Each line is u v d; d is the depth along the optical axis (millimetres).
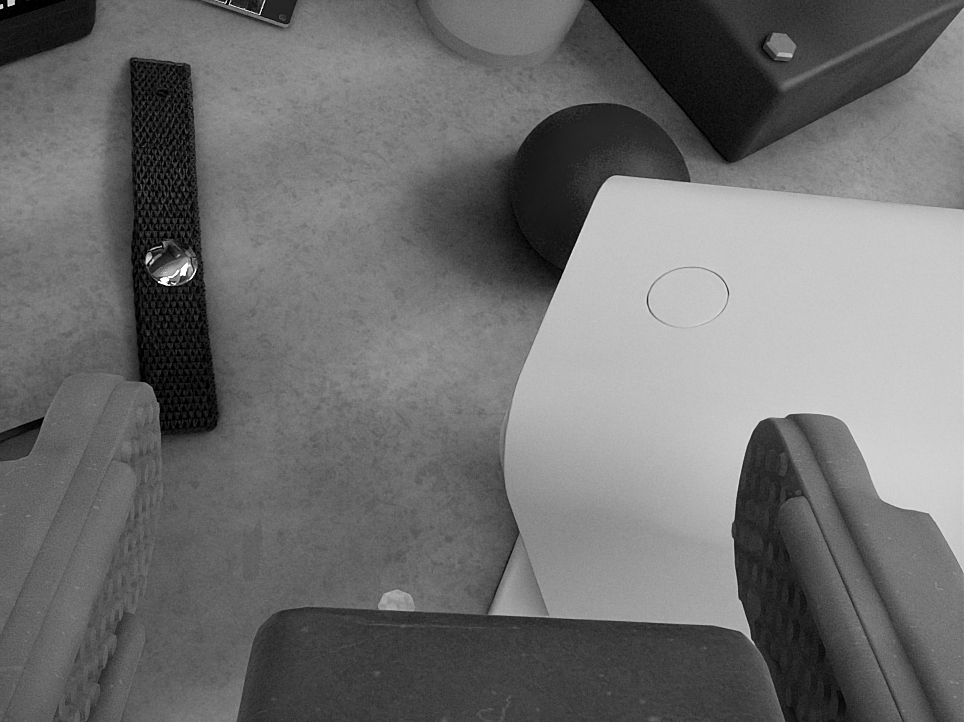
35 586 129
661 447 254
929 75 542
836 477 158
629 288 277
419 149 449
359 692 74
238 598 358
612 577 285
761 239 278
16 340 375
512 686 75
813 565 144
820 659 145
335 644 77
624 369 264
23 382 370
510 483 270
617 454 258
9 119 409
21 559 132
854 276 267
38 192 400
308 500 378
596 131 407
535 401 265
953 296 258
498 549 387
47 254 391
